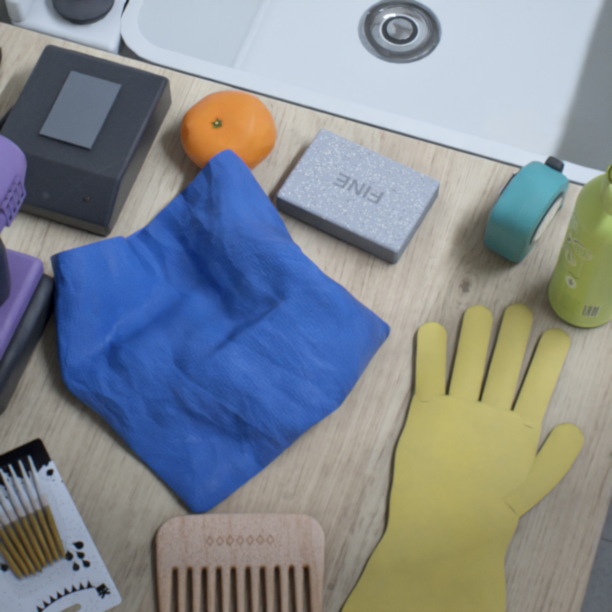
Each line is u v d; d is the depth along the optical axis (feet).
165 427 4.062
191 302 4.219
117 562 3.955
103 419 4.134
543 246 4.377
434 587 3.900
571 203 4.442
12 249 4.370
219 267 4.200
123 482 4.053
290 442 4.045
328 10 6.161
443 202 4.442
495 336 4.248
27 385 4.179
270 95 4.768
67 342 4.149
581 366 4.207
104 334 4.198
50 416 4.138
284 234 4.207
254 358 4.032
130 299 4.244
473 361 4.182
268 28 6.120
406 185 4.376
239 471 4.034
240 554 3.939
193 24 5.448
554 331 4.225
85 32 4.870
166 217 4.375
